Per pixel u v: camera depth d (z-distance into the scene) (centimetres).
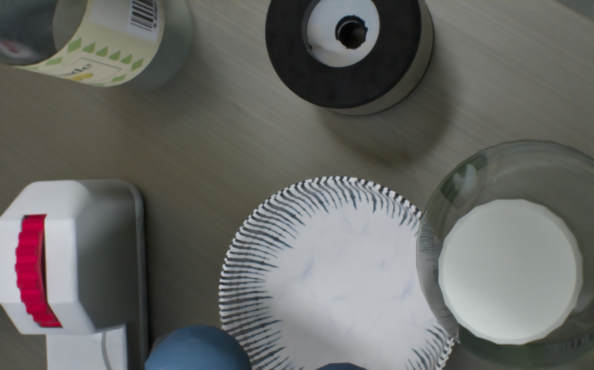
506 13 42.2
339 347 43.7
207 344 11.6
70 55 37.7
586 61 41.1
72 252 40.7
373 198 41.9
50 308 41.3
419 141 43.3
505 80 42.2
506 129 42.1
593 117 41.0
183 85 46.9
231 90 46.1
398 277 43.0
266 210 41.2
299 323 44.1
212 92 46.4
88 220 41.9
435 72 43.1
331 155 44.6
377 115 43.9
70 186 42.4
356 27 44.0
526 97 41.9
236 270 42.1
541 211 20.0
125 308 44.8
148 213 47.4
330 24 42.5
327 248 44.0
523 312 20.0
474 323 20.3
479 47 42.6
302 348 43.8
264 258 43.7
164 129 47.2
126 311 44.8
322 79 40.8
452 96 42.9
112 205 44.1
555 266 19.8
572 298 19.7
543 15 41.7
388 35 39.9
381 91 40.1
